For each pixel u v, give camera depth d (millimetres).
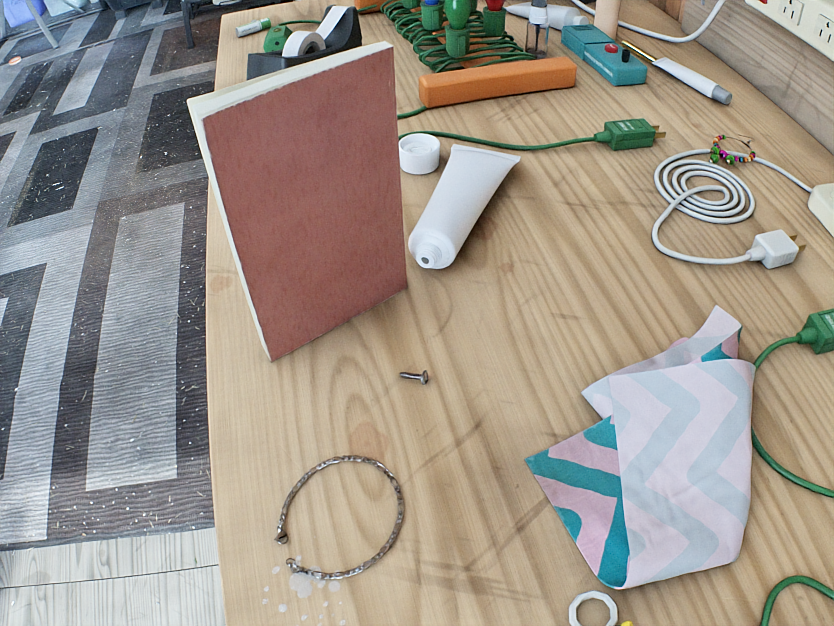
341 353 399
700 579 288
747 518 298
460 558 305
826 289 428
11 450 1233
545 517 319
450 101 605
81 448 1245
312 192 332
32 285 1614
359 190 352
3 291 1602
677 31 771
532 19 656
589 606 284
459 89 598
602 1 692
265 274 346
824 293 425
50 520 1119
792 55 579
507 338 404
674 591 285
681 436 329
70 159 2083
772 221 484
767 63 625
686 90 644
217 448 351
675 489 314
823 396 361
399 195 376
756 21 619
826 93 546
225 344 406
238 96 273
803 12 510
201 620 1003
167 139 2115
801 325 404
